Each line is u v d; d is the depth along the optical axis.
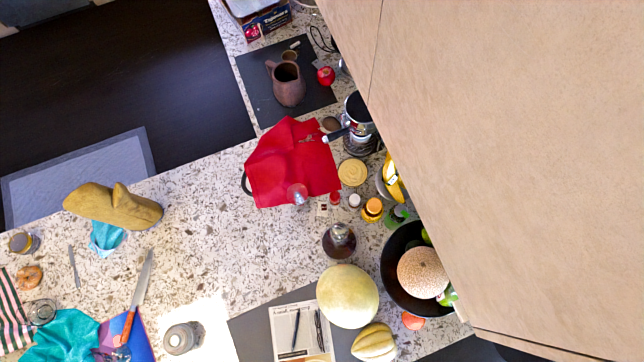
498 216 0.465
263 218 1.336
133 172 2.359
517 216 0.421
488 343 1.423
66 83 2.582
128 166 2.372
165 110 2.502
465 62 0.407
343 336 1.207
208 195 1.365
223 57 2.631
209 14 2.755
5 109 2.522
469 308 0.706
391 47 0.599
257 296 1.251
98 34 2.712
